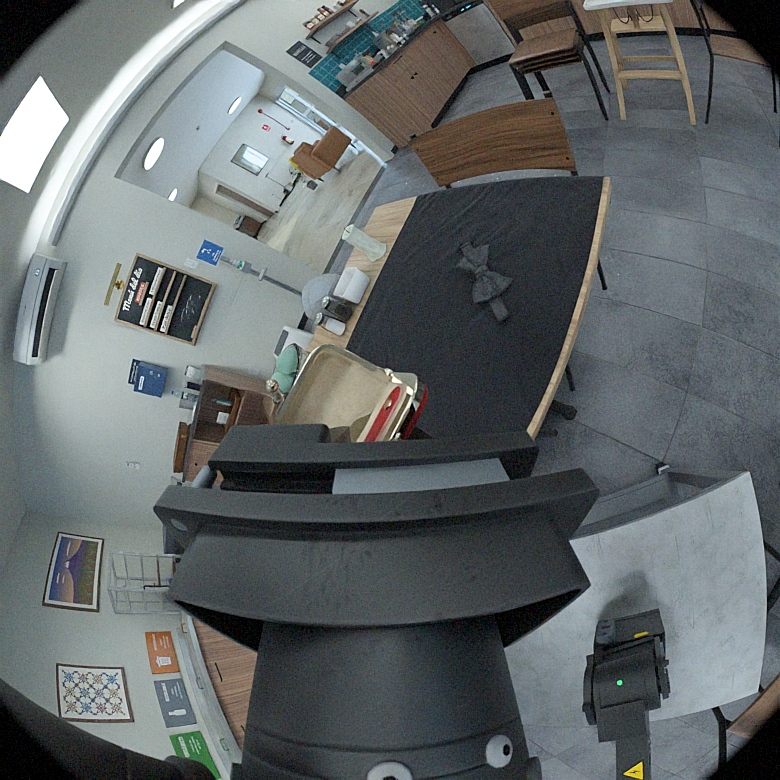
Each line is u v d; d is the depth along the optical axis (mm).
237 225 7551
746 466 383
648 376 712
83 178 830
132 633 1049
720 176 412
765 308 358
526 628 52
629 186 781
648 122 637
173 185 3611
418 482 58
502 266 411
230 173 5270
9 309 689
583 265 313
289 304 2502
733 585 117
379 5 1213
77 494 1507
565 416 906
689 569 177
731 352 476
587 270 308
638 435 704
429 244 551
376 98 1731
